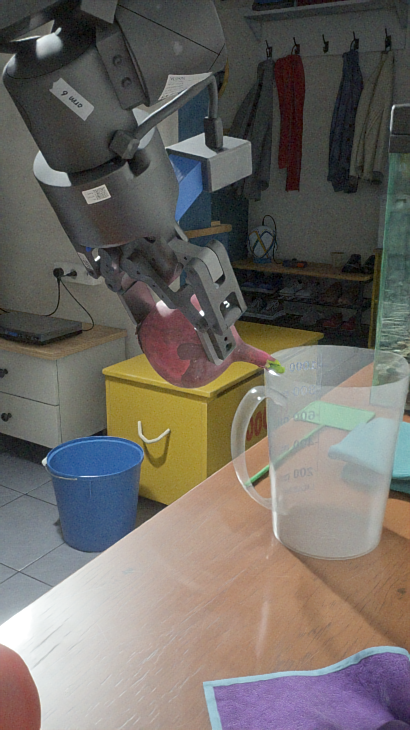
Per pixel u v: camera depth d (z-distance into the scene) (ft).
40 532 6.992
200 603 1.613
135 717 1.288
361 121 12.740
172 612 1.582
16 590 6.063
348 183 13.550
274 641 1.489
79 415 8.243
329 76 13.543
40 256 9.263
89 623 1.544
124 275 1.620
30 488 7.914
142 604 1.609
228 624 1.542
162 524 1.957
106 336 8.372
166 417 7.037
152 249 1.332
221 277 1.336
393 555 1.810
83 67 1.090
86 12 1.062
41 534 6.955
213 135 1.437
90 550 6.635
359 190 13.783
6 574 6.294
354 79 12.947
